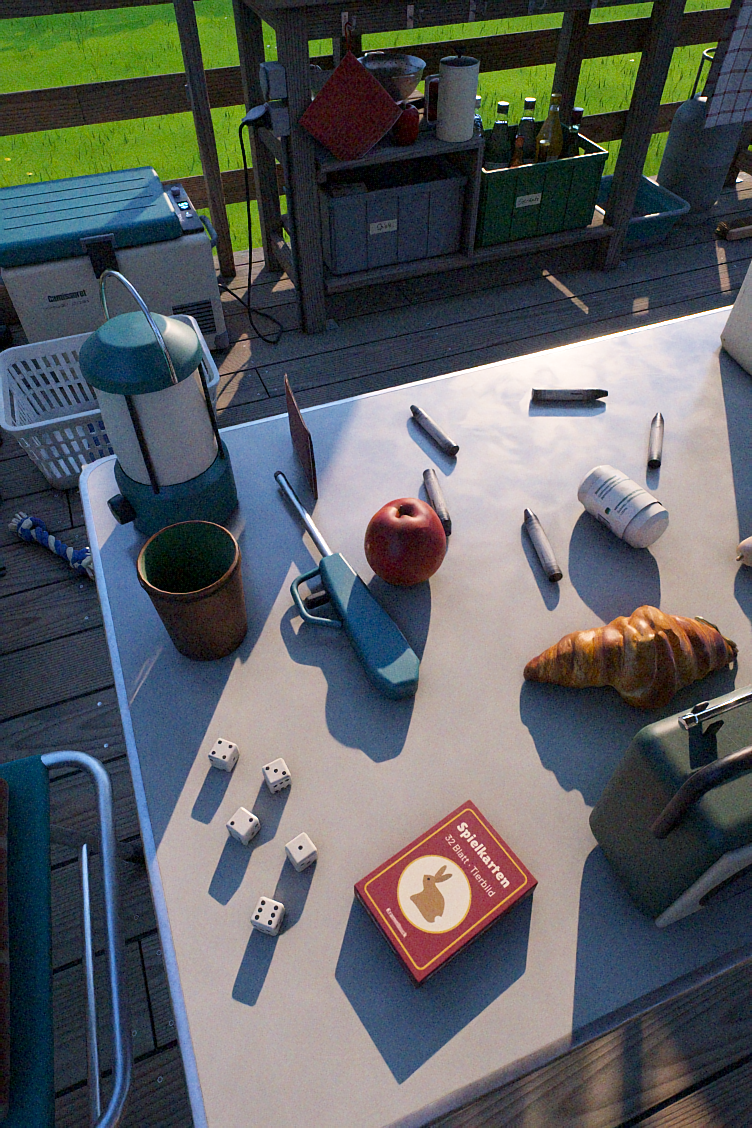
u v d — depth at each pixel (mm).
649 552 629
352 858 458
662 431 721
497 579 610
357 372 2011
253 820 459
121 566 621
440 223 2062
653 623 512
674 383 793
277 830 470
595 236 2247
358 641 543
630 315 2201
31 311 1791
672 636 509
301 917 436
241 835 453
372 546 571
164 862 457
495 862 438
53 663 1382
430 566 573
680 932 429
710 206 2569
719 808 342
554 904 440
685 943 425
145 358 517
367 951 423
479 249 2170
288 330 2158
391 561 563
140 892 1107
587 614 585
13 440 1823
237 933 430
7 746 1269
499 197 2073
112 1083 582
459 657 558
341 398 1932
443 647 564
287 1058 389
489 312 2217
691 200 2526
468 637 570
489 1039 394
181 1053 391
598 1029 397
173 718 525
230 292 2199
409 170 2220
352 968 418
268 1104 376
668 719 376
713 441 727
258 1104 376
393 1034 396
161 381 521
